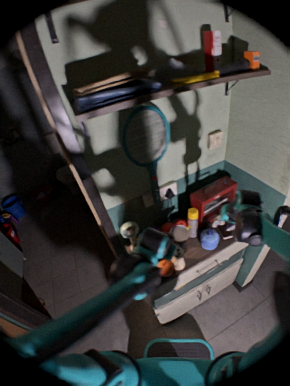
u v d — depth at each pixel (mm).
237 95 803
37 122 2648
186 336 1304
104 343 1349
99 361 354
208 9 573
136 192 928
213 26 621
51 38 461
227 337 1237
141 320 1455
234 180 1064
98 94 436
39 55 469
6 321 1037
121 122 701
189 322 1381
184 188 1066
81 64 538
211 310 1419
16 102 2376
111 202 895
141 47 579
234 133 921
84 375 256
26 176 3012
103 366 342
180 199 1106
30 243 2349
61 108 578
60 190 3218
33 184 3141
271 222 403
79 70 546
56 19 435
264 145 780
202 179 1090
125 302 233
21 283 1790
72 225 2490
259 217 425
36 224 2631
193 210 930
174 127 812
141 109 646
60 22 446
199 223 1038
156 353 1073
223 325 1311
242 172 978
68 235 2356
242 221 424
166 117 768
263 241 396
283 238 298
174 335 1325
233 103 845
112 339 1367
